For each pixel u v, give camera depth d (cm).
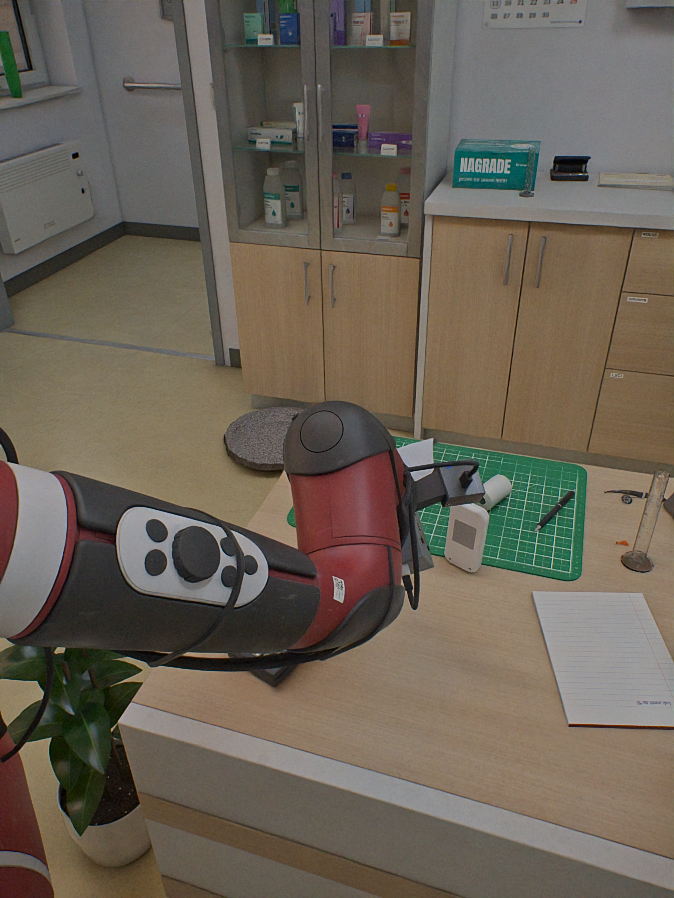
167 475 256.2
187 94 266.7
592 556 106.5
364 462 58.4
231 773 82.5
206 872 98.1
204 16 251.7
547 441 247.6
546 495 118.5
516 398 242.6
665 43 215.8
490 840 73.5
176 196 469.2
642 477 122.7
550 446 248.2
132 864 144.7
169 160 457.6
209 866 96.8
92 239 462.4
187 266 440.1
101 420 288.9
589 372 229.9
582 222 205.1
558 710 84.7
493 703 85.6
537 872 73.9
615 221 202.4
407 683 88.2
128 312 381.4
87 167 448.3
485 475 123.5
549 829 73.2
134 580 38.0
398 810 75.9
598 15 217.2
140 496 41.4
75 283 418.7
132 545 38.1
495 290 225.2
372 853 82.1
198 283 415.6
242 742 81.9
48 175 402.5
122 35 425.7
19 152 393.4
